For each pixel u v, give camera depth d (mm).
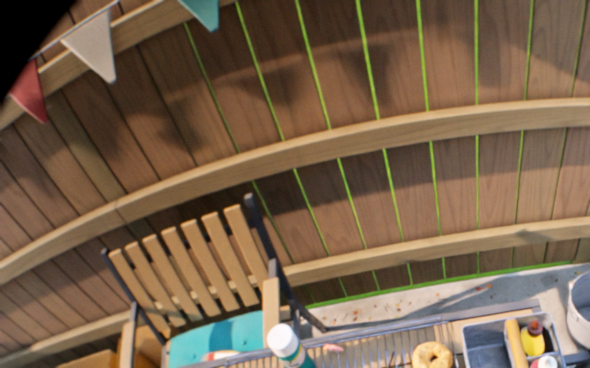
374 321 2078
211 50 885
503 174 1587
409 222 1724
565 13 1023
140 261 1249
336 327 2067
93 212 1181
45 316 1535
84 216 1178
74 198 1101
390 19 966
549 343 1190
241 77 997
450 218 1751
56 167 959
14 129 747
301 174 1387
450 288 2140
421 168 1490
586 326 1834
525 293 2132
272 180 1373
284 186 1412
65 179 1017
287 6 850
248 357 1226
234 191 1361
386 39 1021
